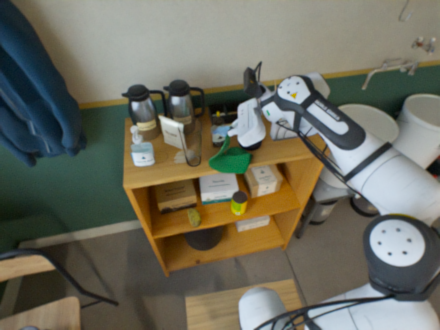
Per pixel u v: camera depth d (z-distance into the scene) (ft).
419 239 1.200
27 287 5.121
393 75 4.314
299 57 3.664
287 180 4.645
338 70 3.985
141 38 3.012
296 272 5.321
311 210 4.899
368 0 3.281
